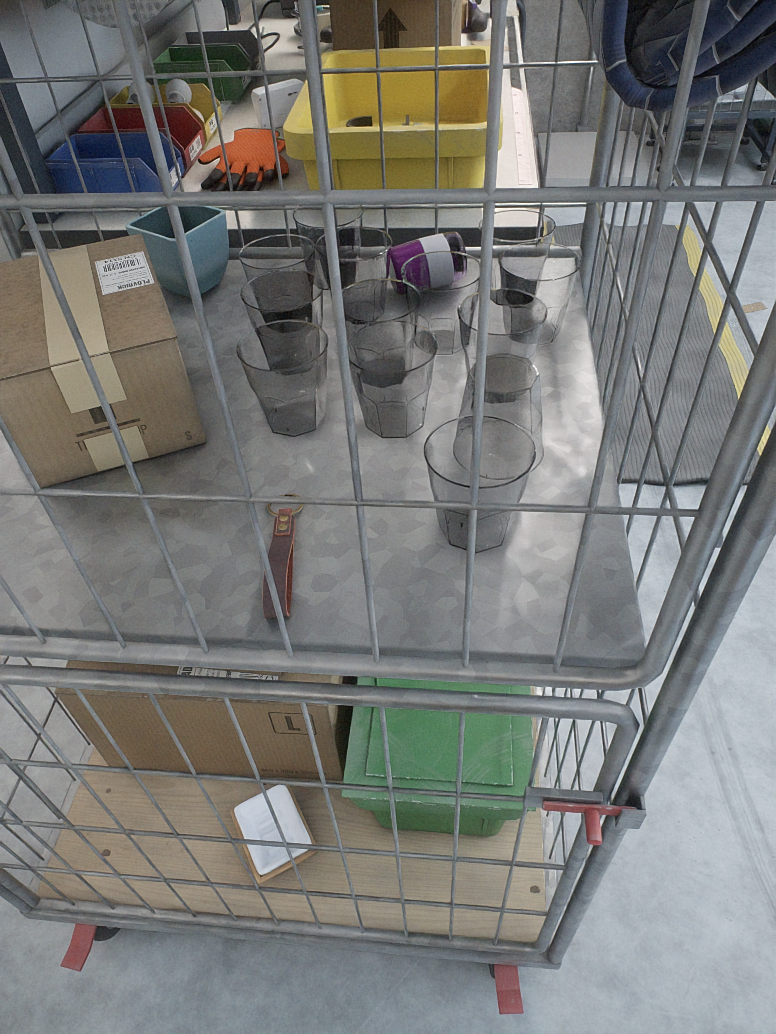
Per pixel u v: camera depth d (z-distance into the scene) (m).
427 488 0.646
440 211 1.033
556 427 0.695
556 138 3.442
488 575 0.574
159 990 1.164
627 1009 1.115
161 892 1.083
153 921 1.062
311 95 0.247
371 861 1.099
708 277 2.590
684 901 1.215
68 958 1.114
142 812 1.169
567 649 0.523
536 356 0.778
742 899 1.213
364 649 0.535
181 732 1.106
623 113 3.553
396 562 0.588
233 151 1.156
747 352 2.289
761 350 0.299
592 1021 1.107
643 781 0.573
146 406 0.652
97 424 0.646
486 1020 1.114
